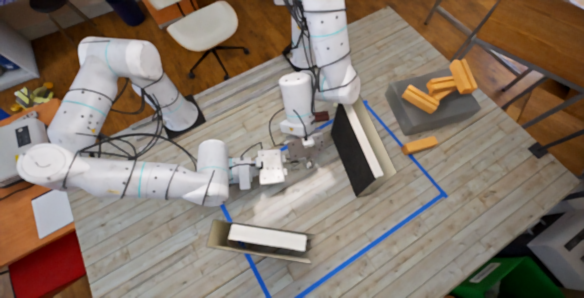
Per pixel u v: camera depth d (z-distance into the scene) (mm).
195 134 1127
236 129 1137
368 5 2709
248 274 904
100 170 617
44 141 1207
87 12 2584
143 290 885
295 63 1240
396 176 1047
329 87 763
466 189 1024
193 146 1104
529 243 1352
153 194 672
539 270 1284
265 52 2452
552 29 1226
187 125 1104
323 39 652
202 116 1134
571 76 1126
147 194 667
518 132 1126
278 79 1246
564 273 1235
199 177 715
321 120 1141
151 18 2642
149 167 672
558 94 2247
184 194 702
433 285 888
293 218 981
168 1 1920
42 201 1148
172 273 906
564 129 1578
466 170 1056
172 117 1035
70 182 596
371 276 900
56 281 1286
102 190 620
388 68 1271
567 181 1036
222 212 991
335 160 1076
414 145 1047
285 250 935
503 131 1128
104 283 894
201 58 2262
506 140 1110
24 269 1306
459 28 2305
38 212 1128
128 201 1009
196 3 2537
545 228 1404
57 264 1319
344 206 999
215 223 689
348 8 2692
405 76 1251
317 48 682
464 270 907
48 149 575
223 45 2490
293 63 1246
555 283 1312
